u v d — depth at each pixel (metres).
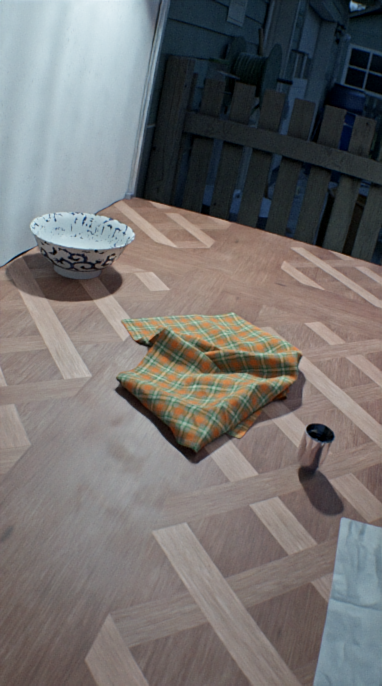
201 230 1.518
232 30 2.813
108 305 1.041
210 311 1.097
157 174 2.359
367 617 0.529
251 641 0.490
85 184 1.380
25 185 1.107
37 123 1.064
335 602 0.544
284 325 1.104
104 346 0.915
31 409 0.739
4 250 1.099
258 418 0.820
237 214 2.568
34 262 1.149
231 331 1.035
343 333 1.124
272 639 0.495
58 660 0.434
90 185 1.411
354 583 0.571
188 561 0.569
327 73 7.232
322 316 1.176
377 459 0.780
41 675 0.416
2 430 0.690
